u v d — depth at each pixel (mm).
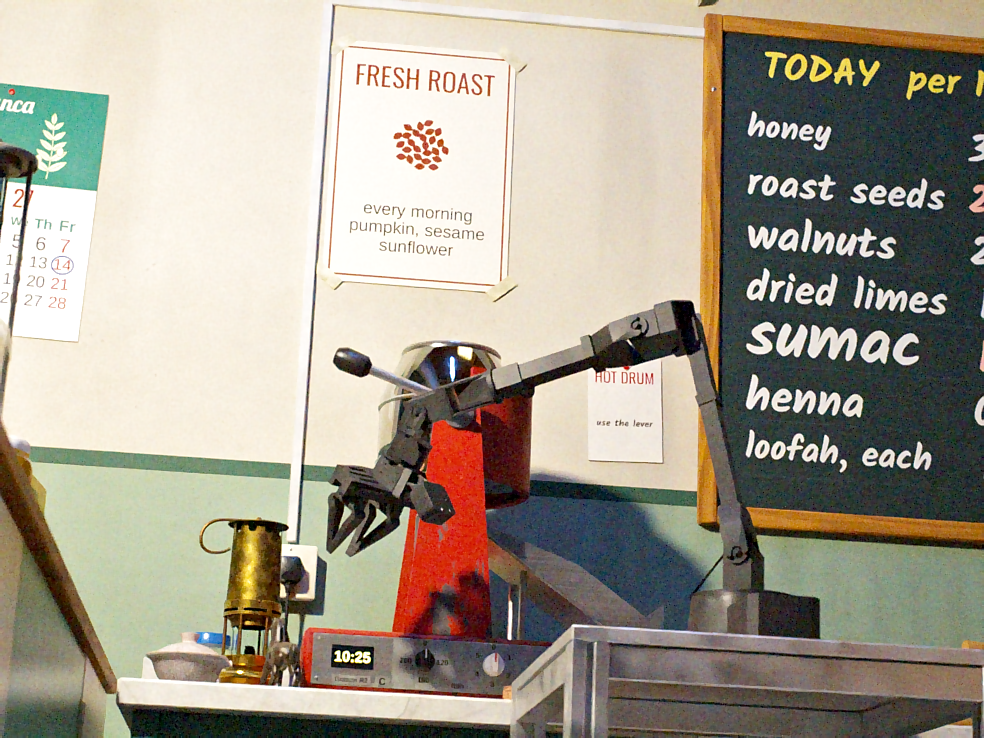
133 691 2531
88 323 3227
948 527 3275
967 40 3512
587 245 3357
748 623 2198
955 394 3347
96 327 3227
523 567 2834
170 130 3328
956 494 3301
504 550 2831
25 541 1760
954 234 3423
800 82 3465
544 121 3407
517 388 2542
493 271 3323
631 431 3278
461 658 2707
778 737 2562
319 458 3212
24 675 1827
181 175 3310
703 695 2496
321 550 3173
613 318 3329
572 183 3384
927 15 3542
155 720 2554
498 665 2684
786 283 3365
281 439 3213
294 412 3227
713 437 2434
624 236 3369
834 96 3465
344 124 3362
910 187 3436
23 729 1850
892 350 3355
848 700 2482
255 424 3214
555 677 2219
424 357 2901
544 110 3413
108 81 3338
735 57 3464
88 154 3298
